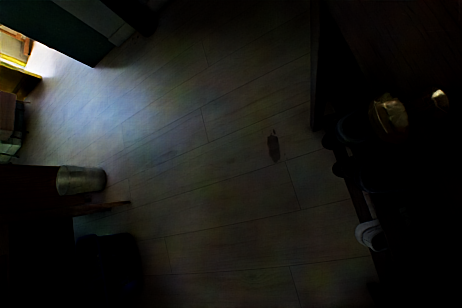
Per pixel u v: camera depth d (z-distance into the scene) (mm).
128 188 1259
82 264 1053
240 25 987
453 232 102
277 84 863
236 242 875
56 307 948
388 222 359
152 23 1271
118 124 1387
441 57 73
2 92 2194
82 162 1587
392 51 103
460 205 90
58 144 1868
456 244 102
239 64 964
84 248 1090
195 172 1018
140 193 1199
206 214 962
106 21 1288
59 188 1225
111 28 1351
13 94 2301
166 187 1102
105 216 1355
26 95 2544
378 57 119
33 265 921
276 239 797
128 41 1460
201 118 1037
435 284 298
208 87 1038
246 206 872
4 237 648
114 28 1359
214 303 893
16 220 692
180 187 1054
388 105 83
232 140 938
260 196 847
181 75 1141
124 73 1428
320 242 720
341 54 659
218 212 933
